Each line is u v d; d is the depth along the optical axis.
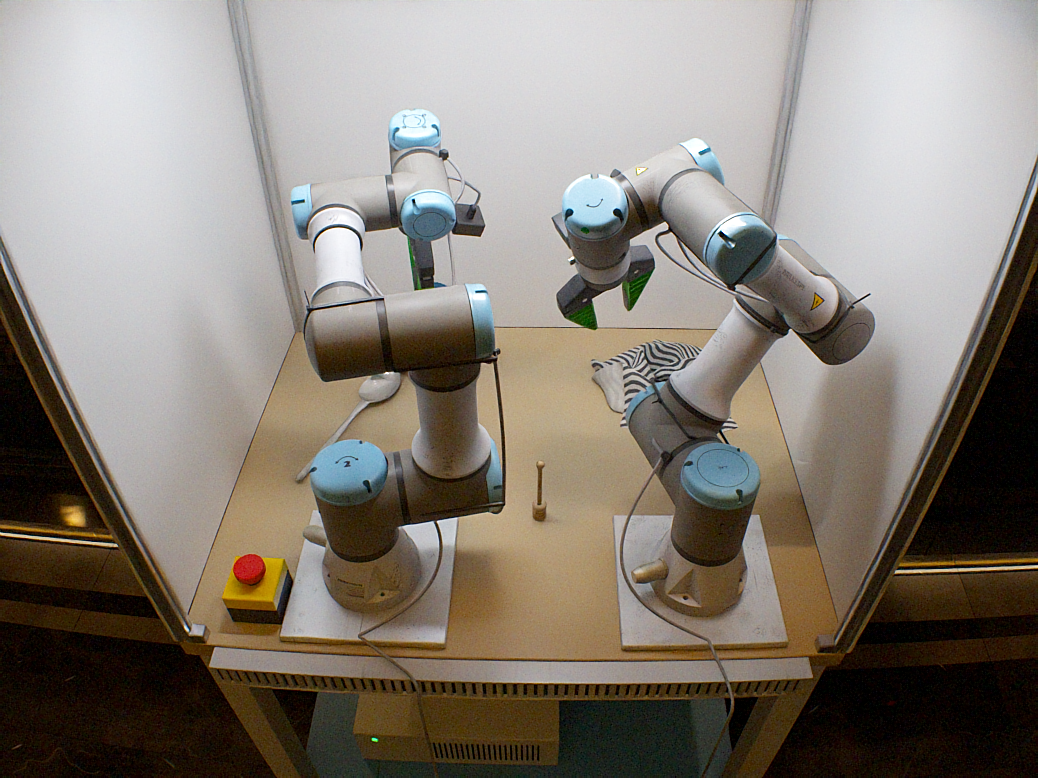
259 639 0.947
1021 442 1.688
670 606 0.966
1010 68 0.555
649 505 1.114
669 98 1.152
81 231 0.723
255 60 1.120
